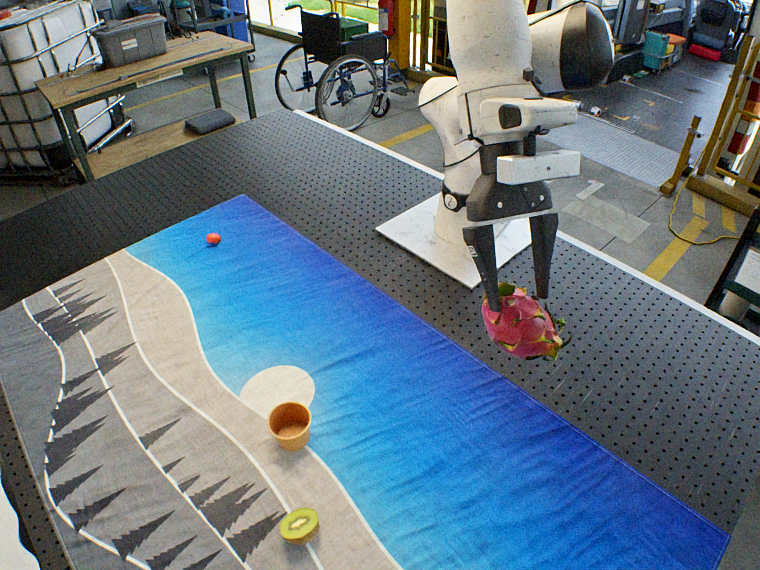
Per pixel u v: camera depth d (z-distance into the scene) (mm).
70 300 1077
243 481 756
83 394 877
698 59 5841
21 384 890
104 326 1014
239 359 948
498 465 775
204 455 790
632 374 909
